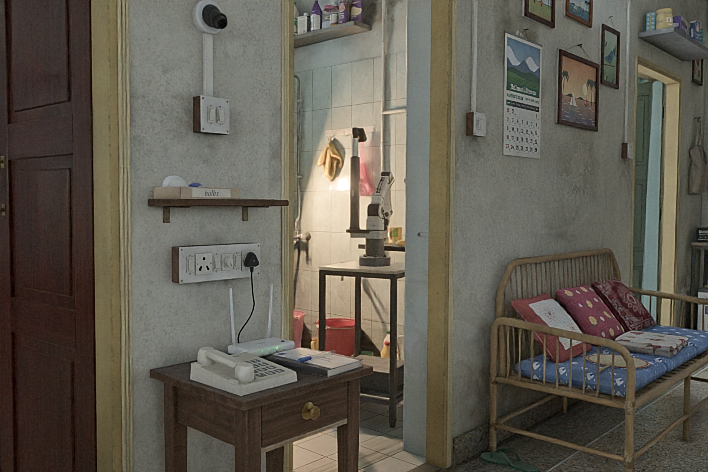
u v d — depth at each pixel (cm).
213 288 183.8
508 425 309.4
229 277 182.9
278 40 198.1
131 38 162.9
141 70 165.2
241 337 191.8
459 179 273.3
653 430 320.3
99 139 163.2
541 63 322.2
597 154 377.8
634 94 417.5
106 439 165.6
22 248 197.6
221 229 185.1
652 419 336.8
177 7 172.2
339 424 167.8
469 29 274.8
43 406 192.1
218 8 178.8
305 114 488.3
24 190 195.5
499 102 294.9
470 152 278.7
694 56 470.9
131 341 165.4
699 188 513.9
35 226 191.6
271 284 193.4
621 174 406.1
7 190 202.1
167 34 170.3
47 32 183.0
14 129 197.7
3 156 202.7
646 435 313.3
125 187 162.7
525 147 313.3
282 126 200.0
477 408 290.5
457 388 277.9
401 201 428.7
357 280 373.4
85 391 175.0
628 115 411.3
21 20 193.1
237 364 148.9
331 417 165.2
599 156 380.0
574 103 349.9
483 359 292.7
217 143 183.0
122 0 160.4
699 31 448.5
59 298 185.0
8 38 200.3
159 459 173.1
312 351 179.2
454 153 269.1
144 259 167.8
